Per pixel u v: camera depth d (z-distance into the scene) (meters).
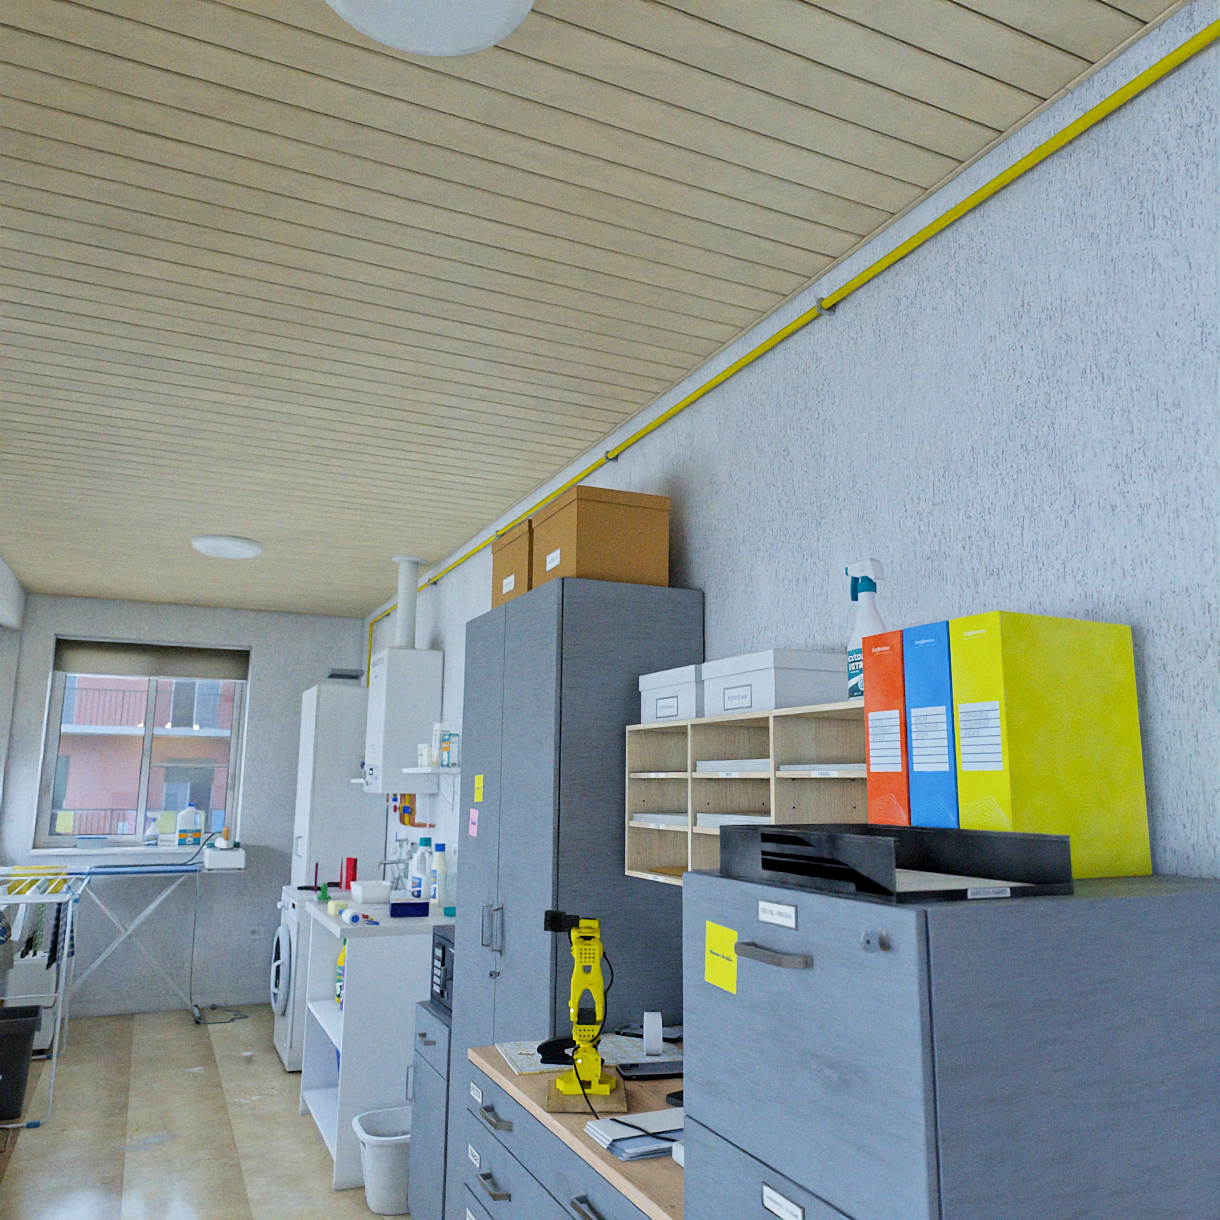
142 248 2.186
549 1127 1.723
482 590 4.513
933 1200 0.915
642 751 2.452
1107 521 1.525
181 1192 3.473
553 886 2.335
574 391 2.964
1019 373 1.710
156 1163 3.733
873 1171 0.979
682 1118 1.676
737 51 1.582
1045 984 1.011
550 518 2.762
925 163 1.862
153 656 6.584
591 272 2.270
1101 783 1.340
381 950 3.697
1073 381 1.605
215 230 2.112
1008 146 1.778
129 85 1.672
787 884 1.169
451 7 1.432
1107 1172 1.006
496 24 1.464
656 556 2.651
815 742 1.910
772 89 1.667
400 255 2.205
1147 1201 1.022
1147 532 1.461
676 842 2.452
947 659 1.384
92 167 1.898
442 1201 2.902
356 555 5.141
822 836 1.116
